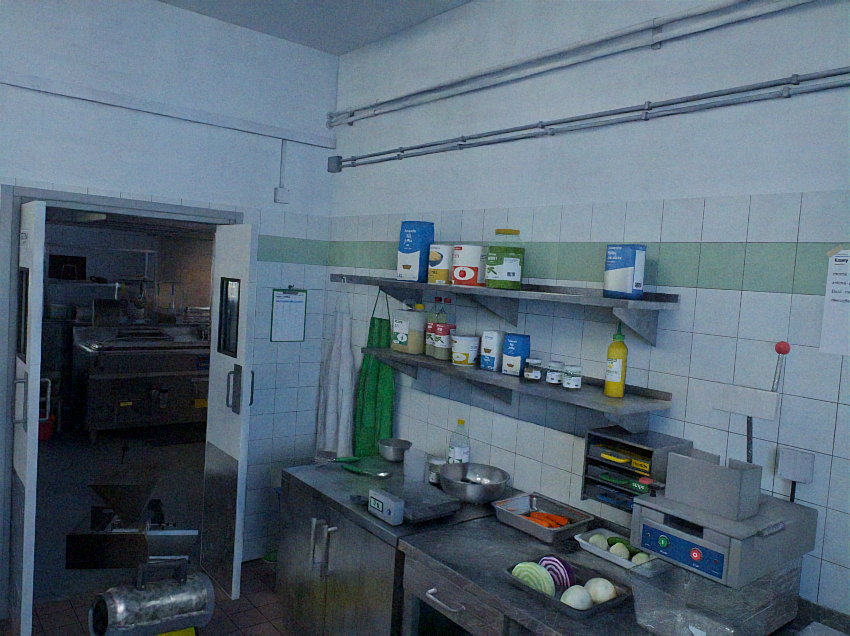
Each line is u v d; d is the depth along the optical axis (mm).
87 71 3226
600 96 2549
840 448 1880
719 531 1615
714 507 1702
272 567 3939
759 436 2057
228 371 3593
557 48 2652
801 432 1962
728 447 2132
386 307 3632
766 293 2047
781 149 2023
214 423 3738
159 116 3451
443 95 3208
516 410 2861
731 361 2129
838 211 1894
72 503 4729
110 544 3779
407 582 2281
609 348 2300
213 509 3725
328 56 4030
